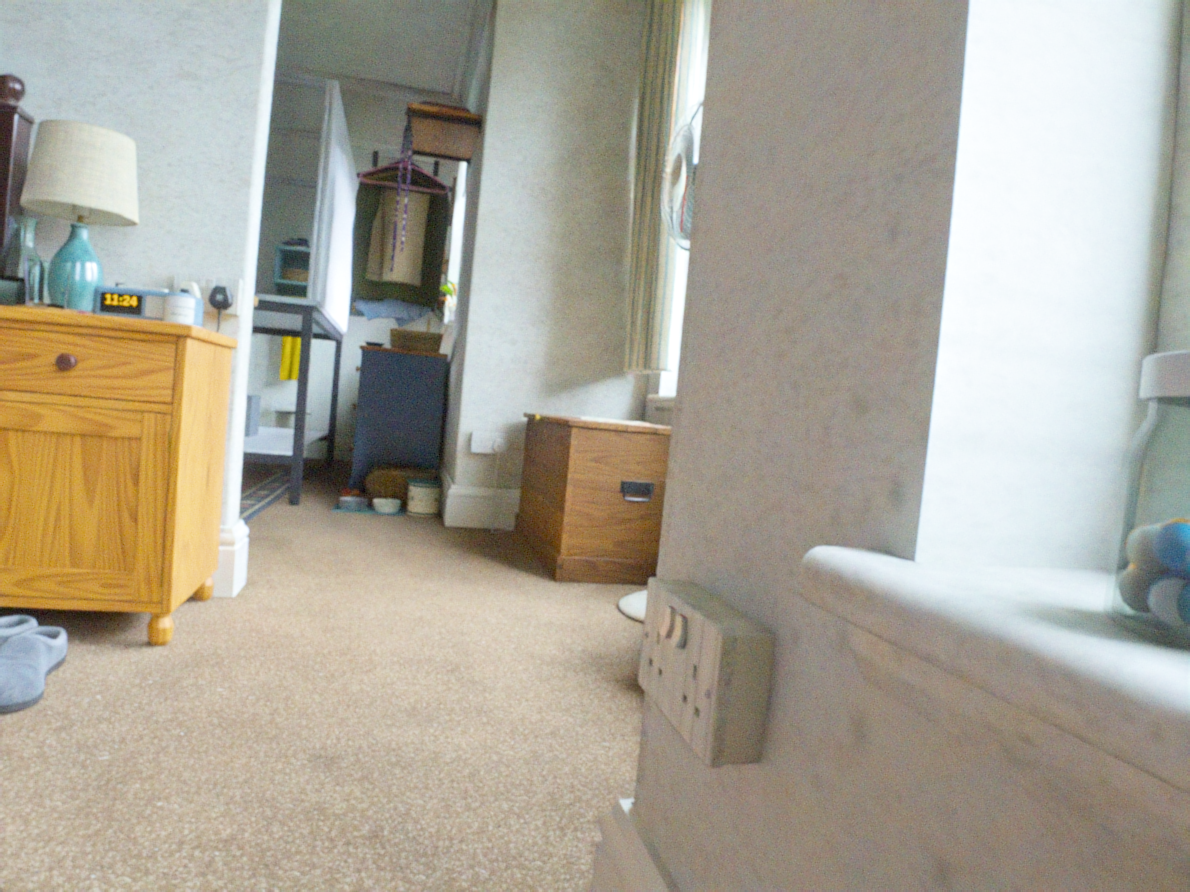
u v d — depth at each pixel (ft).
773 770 1.471
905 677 1.040
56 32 5.392
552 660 5.217
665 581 1.891
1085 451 1.186
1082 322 1.166
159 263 5.698
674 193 6.526
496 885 2.677
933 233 1.133
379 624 5.647
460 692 4.478
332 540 8.604
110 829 2.731
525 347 10.474
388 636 5.387
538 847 2.945
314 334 16.000
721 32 2.036
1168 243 1.191
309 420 17.390
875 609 0.994
